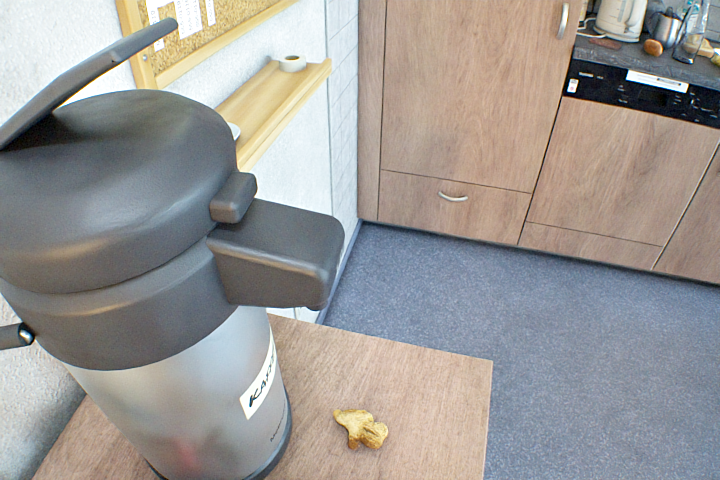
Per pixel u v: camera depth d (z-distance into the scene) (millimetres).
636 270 1821
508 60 1330
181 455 320
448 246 1950
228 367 285
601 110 1341
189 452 319
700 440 1225
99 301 197
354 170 1729
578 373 1455
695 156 1328
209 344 259
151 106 240
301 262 223
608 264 1846
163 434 293
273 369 362
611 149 1416
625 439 1259
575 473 1193
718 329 1561
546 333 1589
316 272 223
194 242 216
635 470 1179
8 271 182
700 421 1275
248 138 605
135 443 322
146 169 193
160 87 519
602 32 1340
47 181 185
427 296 1734
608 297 1713
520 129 1471
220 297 244
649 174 1428
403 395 478
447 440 438
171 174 199
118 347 216
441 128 1554
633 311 1653
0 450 369
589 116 1367
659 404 1340
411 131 1594
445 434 443
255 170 876
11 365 380
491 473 1212
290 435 439
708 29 1484
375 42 1410
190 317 231
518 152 1530
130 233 184
